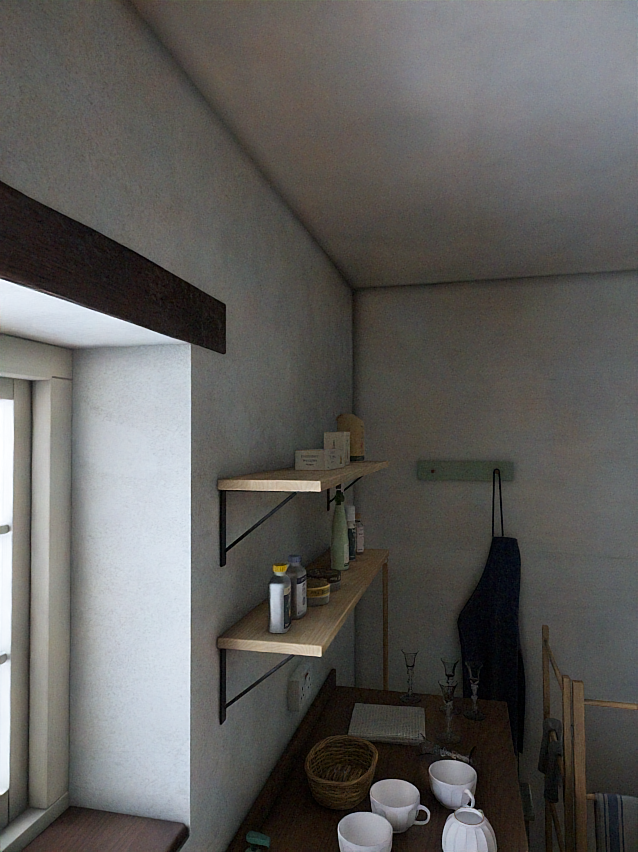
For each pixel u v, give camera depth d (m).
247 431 1.459
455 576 2.688
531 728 2.597
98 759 1.187
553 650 2.584
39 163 0.757
